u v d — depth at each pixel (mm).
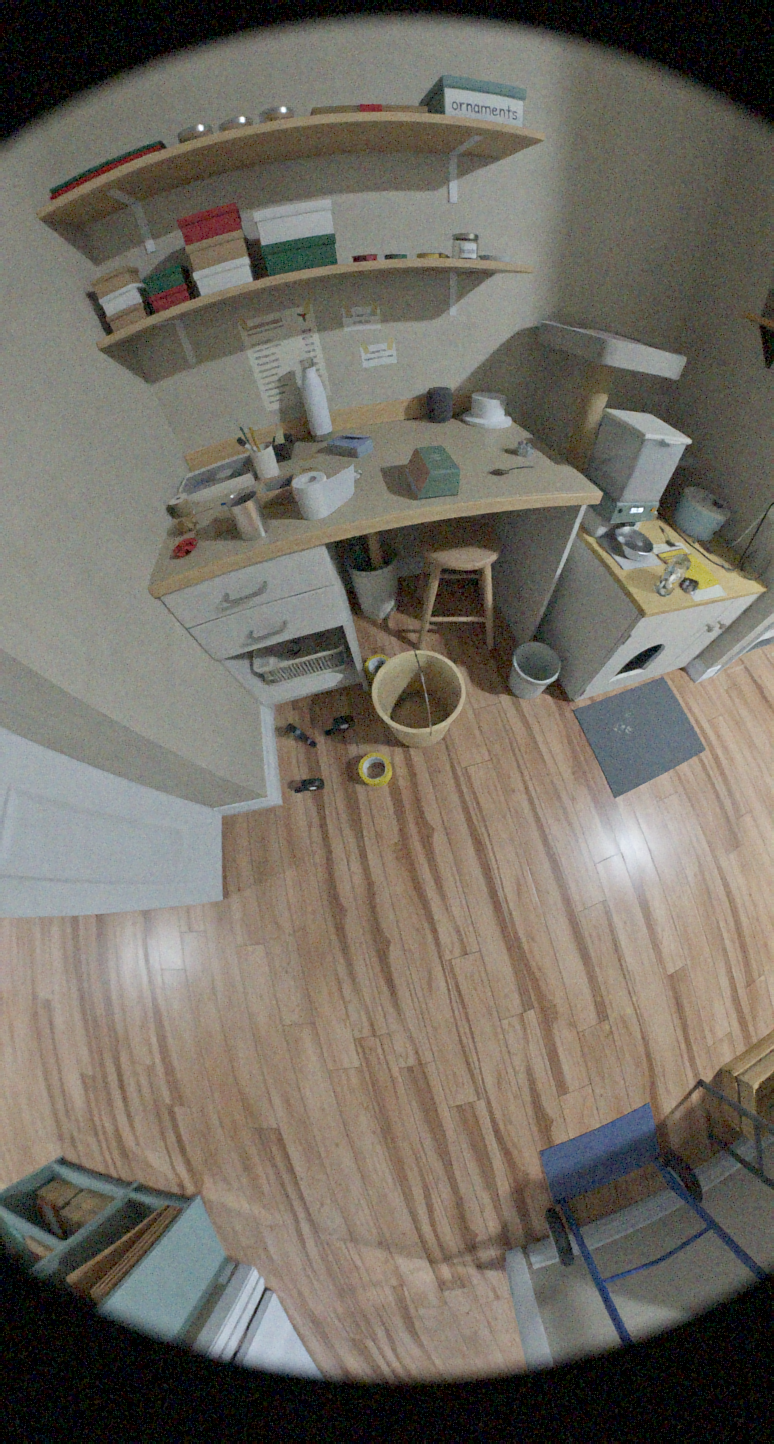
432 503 659
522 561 1147
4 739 378
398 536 1403
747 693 1191
